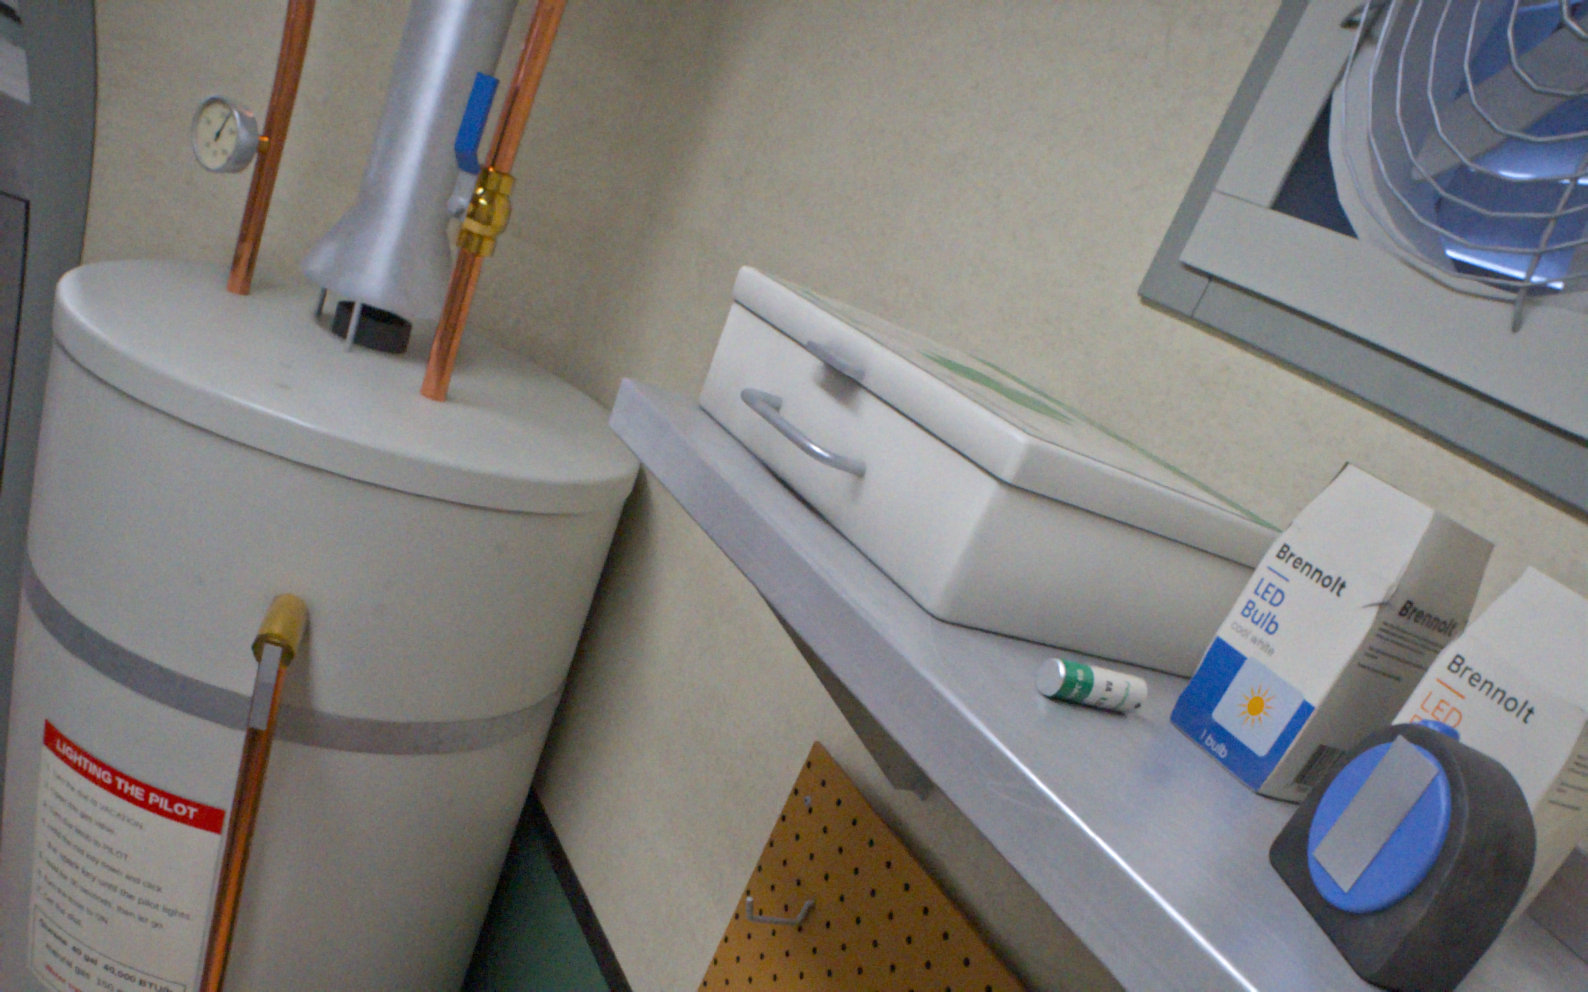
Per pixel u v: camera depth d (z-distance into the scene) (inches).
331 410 33.77
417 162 36.93
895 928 30.87
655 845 44.72
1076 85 28.18
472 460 35.49
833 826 33.46
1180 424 25.30
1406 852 12.72
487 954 59.31
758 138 41.40
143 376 32.54
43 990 45.23
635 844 46.15
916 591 19.01
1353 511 16.49
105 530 35.32
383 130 36.68
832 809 33.56
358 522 34.94
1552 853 15.26
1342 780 14.03
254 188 38.80
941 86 32.73
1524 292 18.28
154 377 32.45
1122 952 13.18
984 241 30.95
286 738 38.41
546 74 47.94
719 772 40.98
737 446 23.83
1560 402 17.99
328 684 37.77
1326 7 21.86
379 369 38.75
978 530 17.95
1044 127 29.13
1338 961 13.27
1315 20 22.03
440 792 42.89
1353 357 21.49
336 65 44.42
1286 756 17.14
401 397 37.16
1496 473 19.36
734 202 42.56
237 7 41.96
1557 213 17.87
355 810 41.10
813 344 21.08
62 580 37.09
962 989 28.60
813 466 21.74
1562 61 20.31
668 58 48.35
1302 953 13.03
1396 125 22.02
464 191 34.23
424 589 37.10
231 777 38.90
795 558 19.25
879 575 19.66
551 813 53.48
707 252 44.06
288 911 42.59
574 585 42.30
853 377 20.71
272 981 44.28
